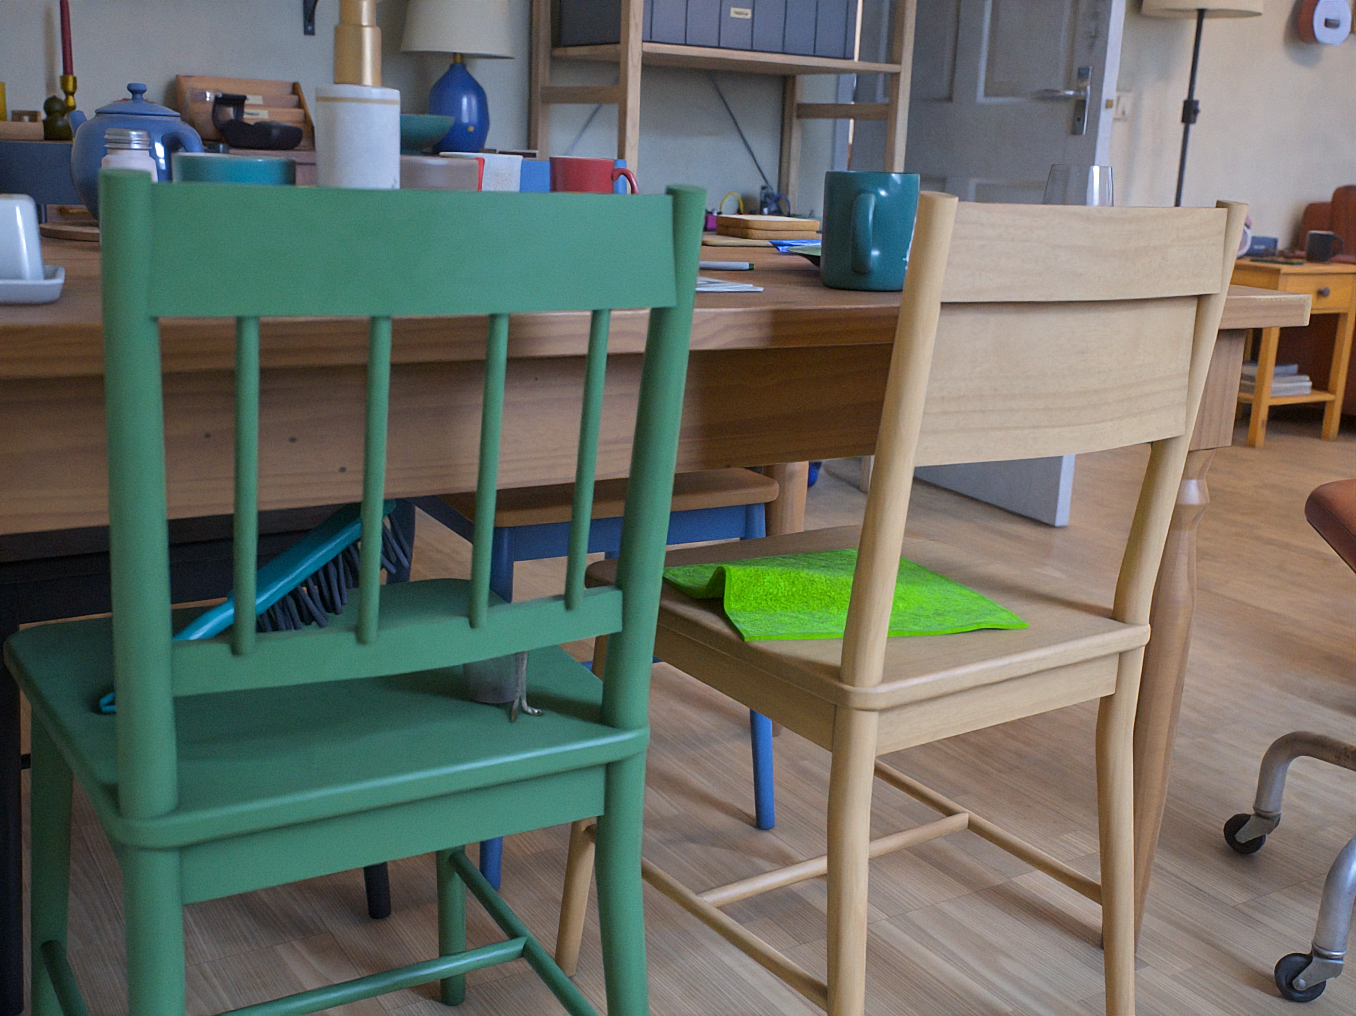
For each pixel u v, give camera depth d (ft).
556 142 12.154
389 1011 4.898
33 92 10.034
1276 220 17.179
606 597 3.317
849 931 3.922
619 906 3.549
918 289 3.443
